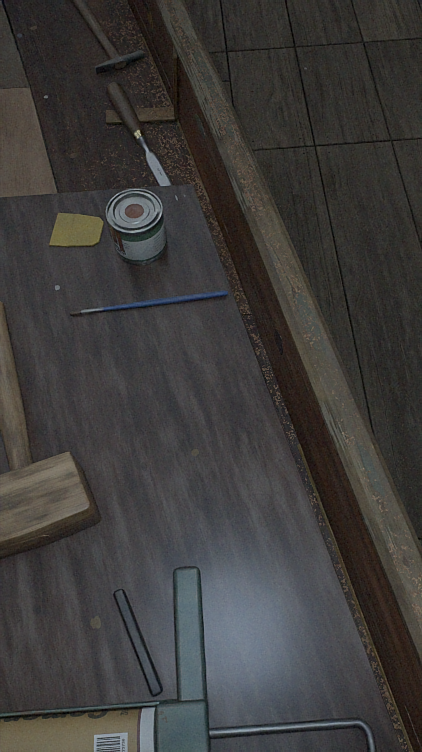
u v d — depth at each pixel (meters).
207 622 0.593
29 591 0.611
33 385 0.719
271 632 0.588
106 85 0.999
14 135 0.968
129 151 0.939
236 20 2.121
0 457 0.678
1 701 0.567
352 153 1.811
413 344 1.505
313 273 1.613
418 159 1.791
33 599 0.608
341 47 2.037
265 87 1.957
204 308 0.762
